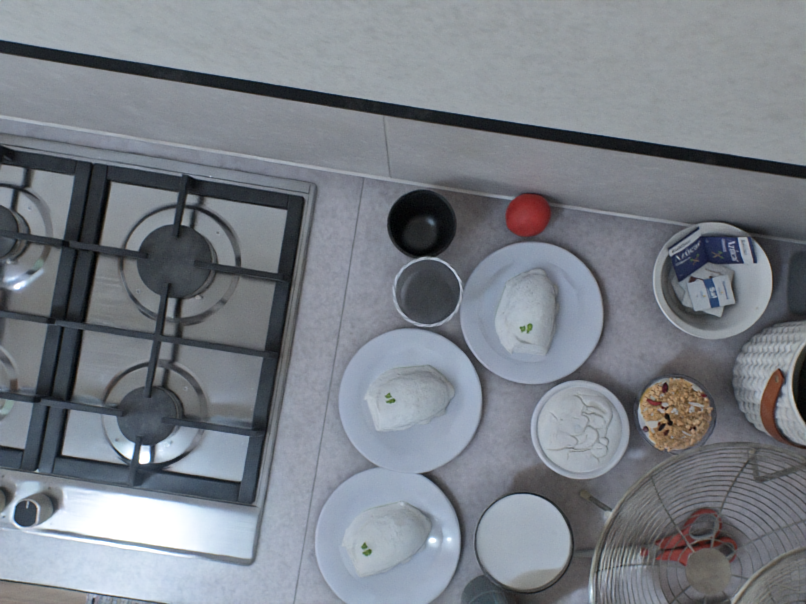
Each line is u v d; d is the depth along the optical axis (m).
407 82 0.639
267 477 0.926
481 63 0.575
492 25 0.509
